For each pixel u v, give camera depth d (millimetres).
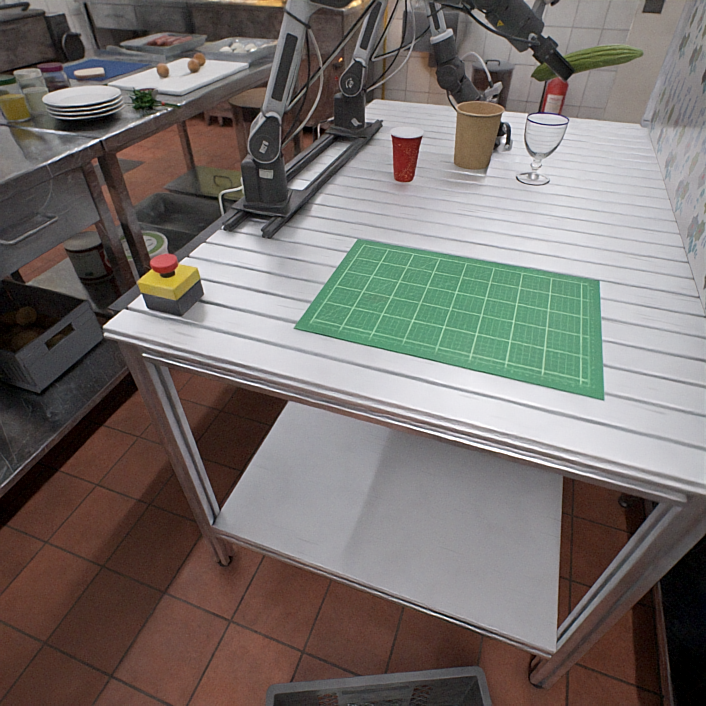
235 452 1582
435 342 712
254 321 754
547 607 1001
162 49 2008
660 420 602
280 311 774
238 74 1798
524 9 826
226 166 3460
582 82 3596
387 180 1169
